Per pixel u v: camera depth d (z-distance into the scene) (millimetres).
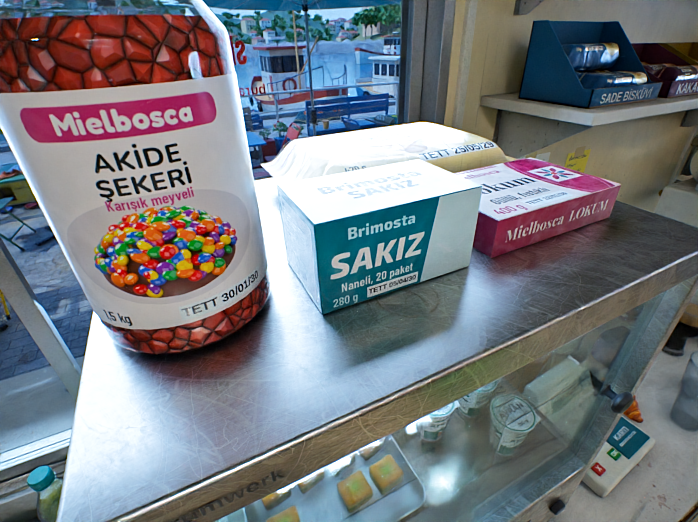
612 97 603
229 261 235
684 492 719
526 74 671
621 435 786
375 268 284
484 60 709
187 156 191
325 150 465
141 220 192
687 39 972
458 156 467
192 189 199
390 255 285
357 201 273
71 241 200
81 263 209
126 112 167
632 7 823
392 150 462
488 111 773
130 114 168
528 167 452
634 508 698
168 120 178
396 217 269
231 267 238
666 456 783
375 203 269
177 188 194
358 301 293
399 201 271
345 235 256
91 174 175
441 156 459
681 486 729
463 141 496
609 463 737
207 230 215
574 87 599
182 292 221
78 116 162
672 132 1162
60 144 167
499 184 403
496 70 733
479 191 296
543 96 653
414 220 279
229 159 215
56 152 170
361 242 266
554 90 631
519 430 551
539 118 711
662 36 918
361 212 255
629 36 863
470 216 305
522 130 753
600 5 777
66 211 188
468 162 473
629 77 616
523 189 388
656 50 815
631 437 781
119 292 214
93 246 197
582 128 641
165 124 178
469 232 314
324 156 444
